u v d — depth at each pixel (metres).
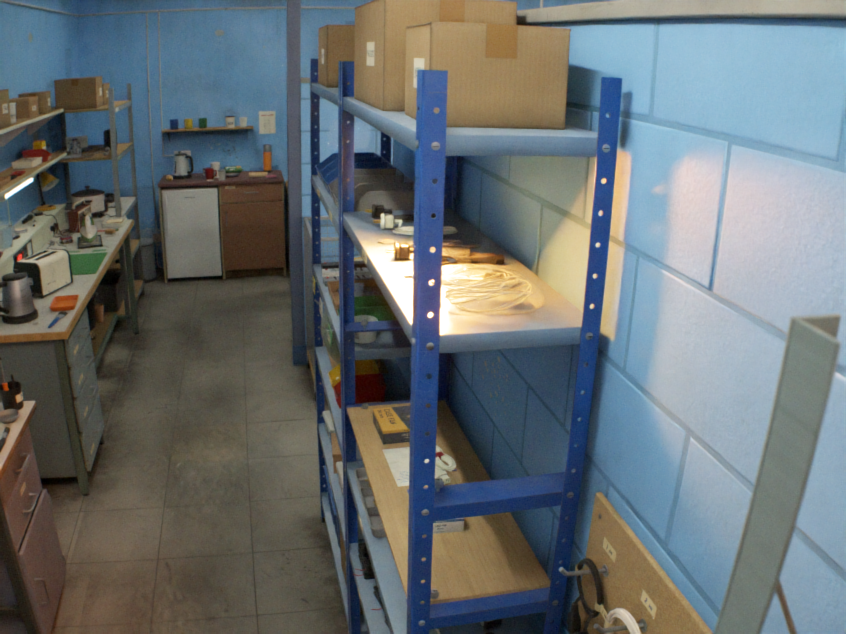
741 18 0.816
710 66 0.889
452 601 1.391
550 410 1.503
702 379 0.965
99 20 6.210
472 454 1.906
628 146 1.119
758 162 0.817
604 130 1.094
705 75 0.902
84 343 3.553
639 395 1.138
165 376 4.770
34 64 4.864
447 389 2.207
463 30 1.099
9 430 2.329
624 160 1.135
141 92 6.527
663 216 1.036
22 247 4.020
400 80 1.412
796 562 0.778
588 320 1.198
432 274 1.113
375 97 1.495
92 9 6.160
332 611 2.790
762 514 0.342
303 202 4.642
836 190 0.696
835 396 0.716
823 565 0.733
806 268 0.751
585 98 1.249
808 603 0.755
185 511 3.373
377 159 2.689
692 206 0.962
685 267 0.990
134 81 6.477
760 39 0.786
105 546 3.077
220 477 3.668
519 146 1.077
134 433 4.044
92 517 3.271
